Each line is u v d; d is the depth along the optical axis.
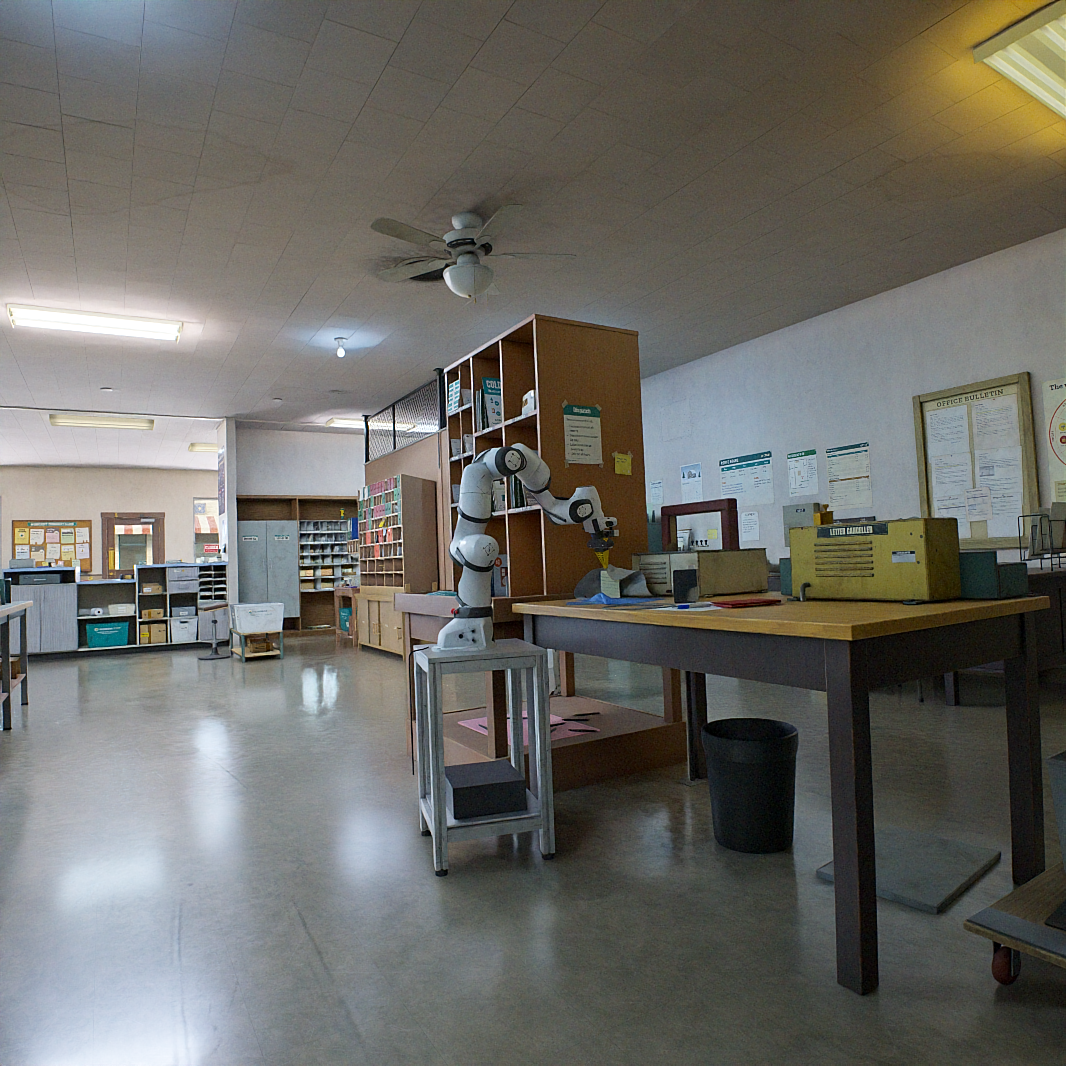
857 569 2.075
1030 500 4.743
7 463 12.272
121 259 4.540
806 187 3.998
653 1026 1.423
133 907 2.007
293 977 1.644
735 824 2.271
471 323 6.153
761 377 6.820
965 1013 1.391
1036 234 4.648
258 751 3.782
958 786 2.758
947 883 1.921
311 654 8.043
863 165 3.768
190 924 1.906
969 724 3.699
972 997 1.441
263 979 1.636
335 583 10.822
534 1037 1.405
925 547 1.900
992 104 3.223
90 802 2.970
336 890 2.105
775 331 6.666
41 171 3.468
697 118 3.322
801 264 5.106
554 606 2.471
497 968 1.663
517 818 2.287
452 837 2.200
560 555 2.954
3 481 12.487
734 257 4.954
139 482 13.646
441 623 3.271
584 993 1.549
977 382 5.042
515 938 1.798
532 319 2.979
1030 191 4.059
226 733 4.226
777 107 3.246
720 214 4.305
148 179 3.620
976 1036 1.318
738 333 6.708
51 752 3.841
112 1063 1.336
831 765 1.551
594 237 4.571
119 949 1.773
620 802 2.796
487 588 2.430
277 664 7.282
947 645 1.733
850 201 4.170
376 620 8.068
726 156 3.658
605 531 2.853
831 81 3.059
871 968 1.497
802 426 6.419
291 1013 1.503
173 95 2.973
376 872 2.226
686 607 2.103
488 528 3.471
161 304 5.357
